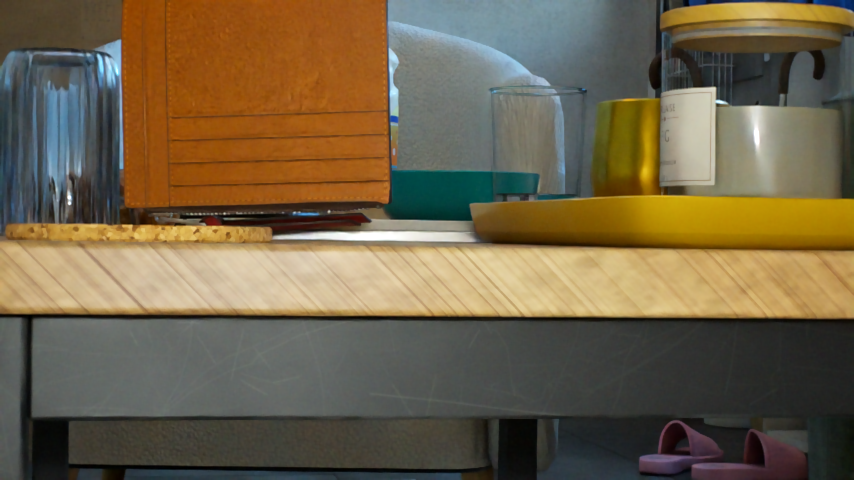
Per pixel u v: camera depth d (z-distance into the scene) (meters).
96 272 0.618
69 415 0.652
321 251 0.632
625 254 0.651
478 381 0.678
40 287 0.615
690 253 0.656
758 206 0.689
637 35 5.454
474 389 0.678
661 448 3.401
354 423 2.041
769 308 0.661
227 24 0.902
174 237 0.644
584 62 5.425
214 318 0.661
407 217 1.486
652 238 0.691
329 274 0.632
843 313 0.666
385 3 0.887
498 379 0.680
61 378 0.651
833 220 0.698
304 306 0.631
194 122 0.905
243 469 2.045
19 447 0.643
